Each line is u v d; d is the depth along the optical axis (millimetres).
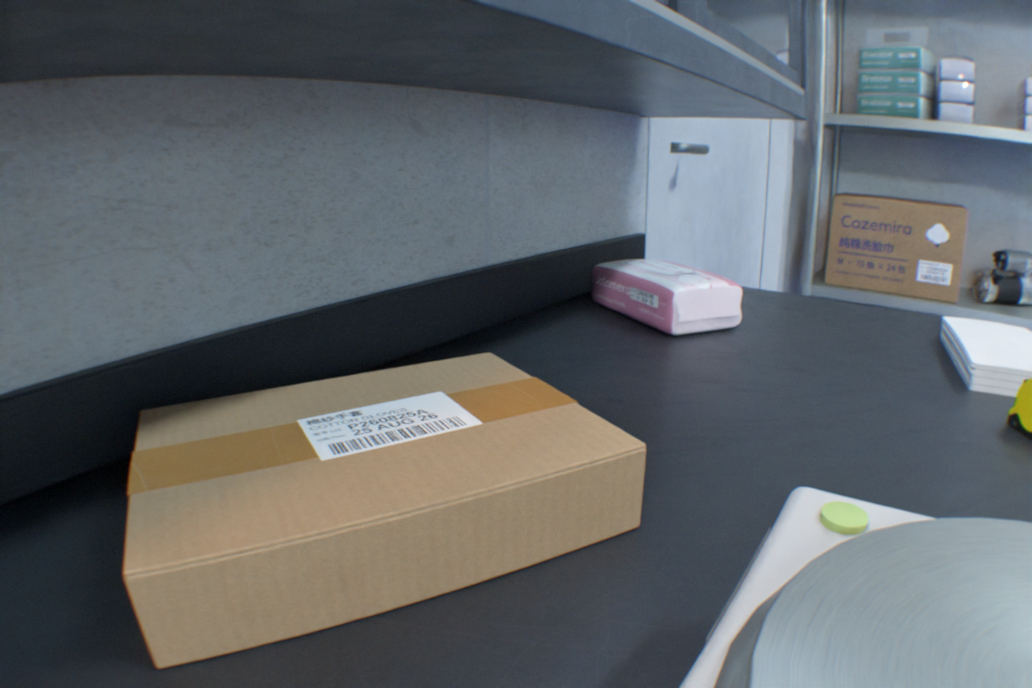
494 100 612
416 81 464
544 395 339
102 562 253
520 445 281
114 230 340
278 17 225
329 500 234
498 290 644
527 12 250
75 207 317
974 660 105
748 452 368
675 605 240
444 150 568
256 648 213
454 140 576
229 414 312
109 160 328
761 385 478
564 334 618
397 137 518
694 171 1234
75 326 329
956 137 1729
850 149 1961
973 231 1776
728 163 1410
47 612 214
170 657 196
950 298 1585
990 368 444
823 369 512
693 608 237
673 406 440
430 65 383
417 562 237
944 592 128
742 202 1549
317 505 230
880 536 153
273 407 322
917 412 417
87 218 324
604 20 302
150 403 362
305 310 467
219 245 403
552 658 214
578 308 722
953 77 1444
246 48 282
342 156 475
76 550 259
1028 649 104
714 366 523
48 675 181
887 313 708
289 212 445
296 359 453
